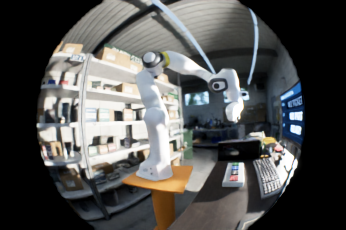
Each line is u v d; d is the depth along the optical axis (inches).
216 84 23.65
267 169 16.68
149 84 25.29
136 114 83.72
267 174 14.62
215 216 9.93
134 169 62.27
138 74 25.79
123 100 65.14
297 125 10.66
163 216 23.25
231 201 12.26
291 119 14.29
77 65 36.94
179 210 49.73
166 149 25.26
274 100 155.45
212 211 11.16
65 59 27.22
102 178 43.58
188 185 78.16
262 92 215.06
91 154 39.87
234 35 92.18
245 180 17.10
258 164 20.67
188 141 142.54
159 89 98.17
